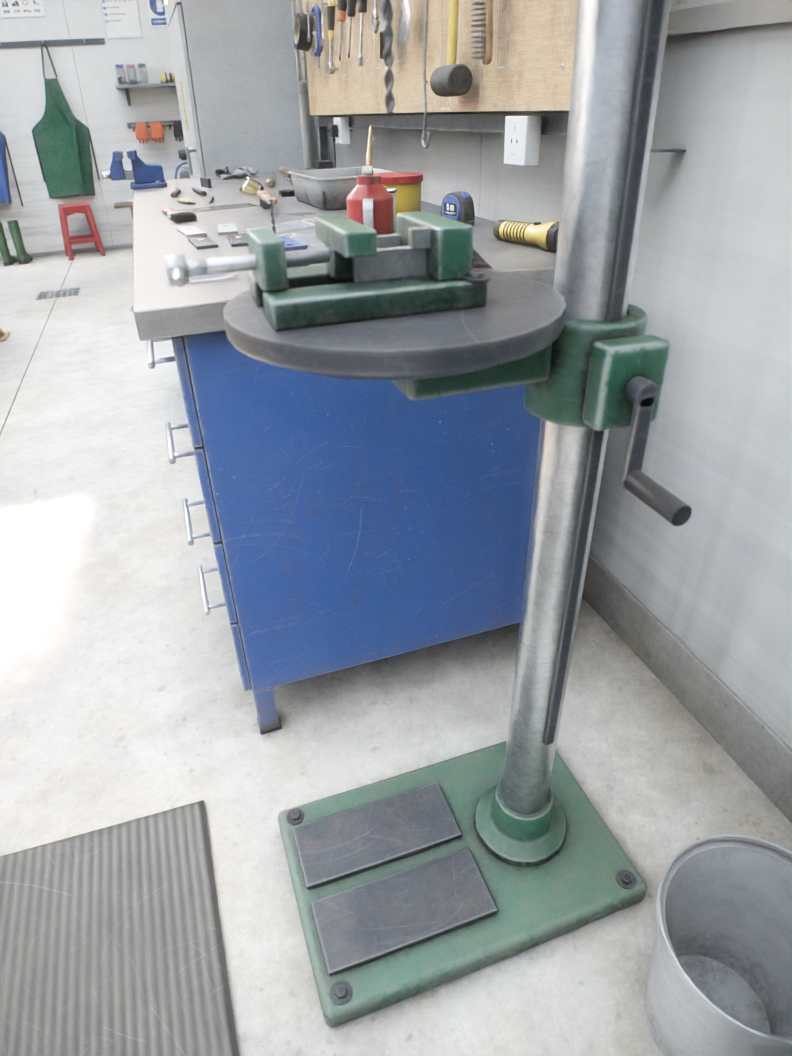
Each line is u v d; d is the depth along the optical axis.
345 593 1.203
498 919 0.956
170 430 1.227
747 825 1.116
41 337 3.744
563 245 0.592
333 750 1.278
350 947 0.916
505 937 0.933
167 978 0.925
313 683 1.429
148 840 1.111
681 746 1.263
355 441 1.053
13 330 3.896
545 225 1.084
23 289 4.863
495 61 1.220
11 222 5.550
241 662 1.206
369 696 1.394
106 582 1.750
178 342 0.887
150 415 2.711
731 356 1.062
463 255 0.514
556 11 1.019
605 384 0.581
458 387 0.590
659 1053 0.838
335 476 1.073
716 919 0.896
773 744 1.124
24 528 1.988
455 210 1.317
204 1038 0.860
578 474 0.691
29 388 3.030
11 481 2.250
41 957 0.947
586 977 0.923
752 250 0.980
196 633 1.572
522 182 1.548
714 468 1.149
